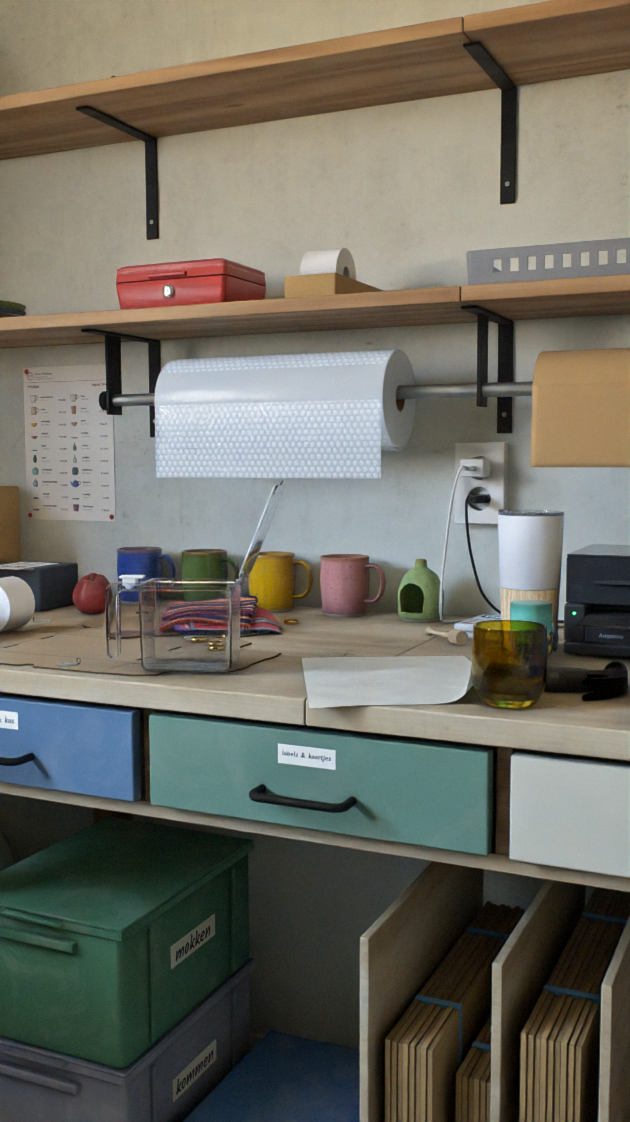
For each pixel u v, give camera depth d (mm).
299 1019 2029
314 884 1991
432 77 1674
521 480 1768
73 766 1348
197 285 1748
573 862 1098
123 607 1937
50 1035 1555
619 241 1453
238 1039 1813
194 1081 1685
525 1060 1233
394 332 1835
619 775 1071
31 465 2171
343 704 1176
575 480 1732
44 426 2150
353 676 1320
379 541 1879
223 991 1751
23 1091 1586
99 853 1767
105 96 1758
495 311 1636
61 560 2163
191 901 1657
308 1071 1721
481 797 1132
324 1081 1693
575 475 1731
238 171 1929
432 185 1786
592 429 1513
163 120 1885
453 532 1823
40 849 2250
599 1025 1311
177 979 1628
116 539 2105
